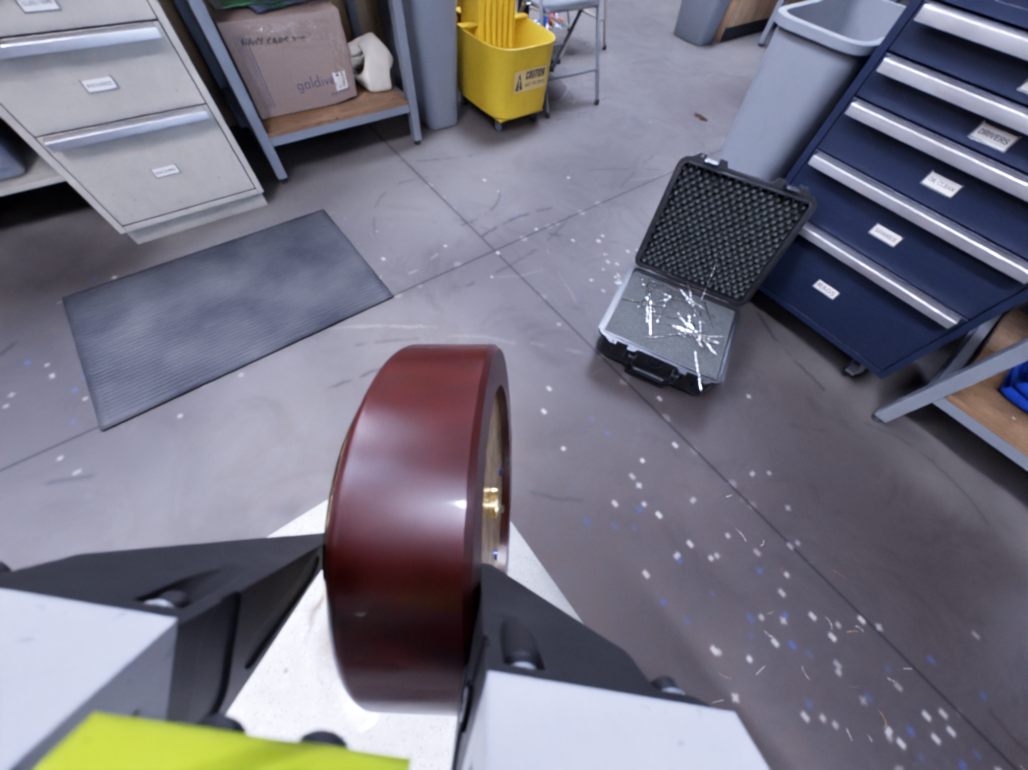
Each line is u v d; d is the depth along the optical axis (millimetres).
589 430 1151
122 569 66
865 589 979
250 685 223
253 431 1065
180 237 1430
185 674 57
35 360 1123
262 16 1333
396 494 93
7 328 1171
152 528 920
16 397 1061
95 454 999
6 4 888
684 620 910
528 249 1553
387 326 1292
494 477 169
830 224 1088
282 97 1514
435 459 96
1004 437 1007
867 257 1061
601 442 1133
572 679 62
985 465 1199
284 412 1102
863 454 1184
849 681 873
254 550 88
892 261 1019
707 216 1162
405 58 1584
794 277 1238
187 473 993
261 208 1551
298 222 1512
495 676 56
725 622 915
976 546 1061
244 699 220
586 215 1702
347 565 89
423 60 1702
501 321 1344
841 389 1309
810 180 1074
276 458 1031
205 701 66
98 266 1326
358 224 1548
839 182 1025
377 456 97
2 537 886
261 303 1288
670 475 1097
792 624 924
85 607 51
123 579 63
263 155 1740
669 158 2017
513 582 107
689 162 1100
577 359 1285
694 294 1289
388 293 1357
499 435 190
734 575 971
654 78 2538
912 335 1066
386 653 91
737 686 851
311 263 1403
